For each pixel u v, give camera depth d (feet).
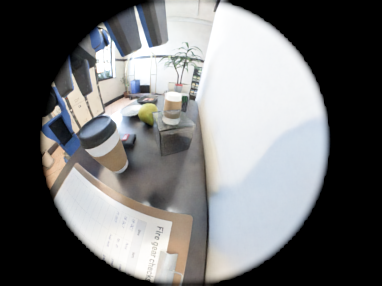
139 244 0.179
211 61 0.870
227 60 0.408
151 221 0.288
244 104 0.281
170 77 8.288
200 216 0.354
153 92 9.211
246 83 0.255
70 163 0.308
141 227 0.251
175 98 0.698
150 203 0.368
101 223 0.179
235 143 0.327
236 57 0.293
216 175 0.440
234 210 0.215
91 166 0.392
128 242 0.168
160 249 0.184
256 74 0.188
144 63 6.873
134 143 0.654
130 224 0.244
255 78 0.198
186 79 8.395
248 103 0.255
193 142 0.787
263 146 0.179
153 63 6.984
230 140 0.370
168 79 8.465
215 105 0.638
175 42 5.247
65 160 0.512
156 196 0.405
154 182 0.464
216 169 0.458
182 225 0.302
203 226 0.310
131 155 0.565
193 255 0.179
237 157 0.296
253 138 0.225
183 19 3.061
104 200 0.278
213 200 0.388
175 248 0.202
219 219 0.271
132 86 7.336
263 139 0.182
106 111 5.863
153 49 5.722
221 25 0.385
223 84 0.496
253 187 0.179
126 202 0.325
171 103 0.720
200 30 4.025
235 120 0.345
